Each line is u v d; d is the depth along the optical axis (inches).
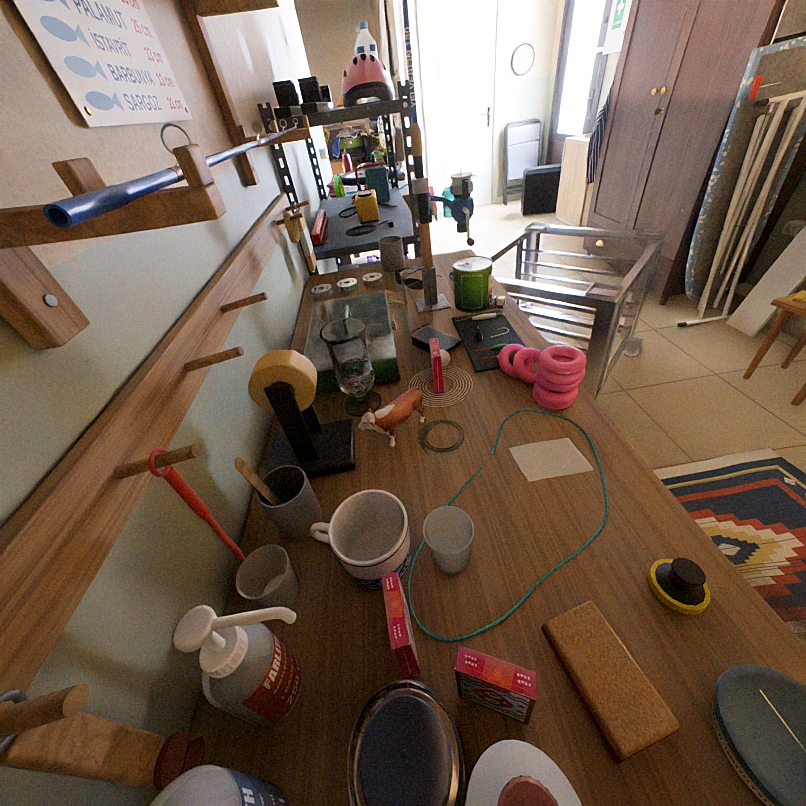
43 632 9.60
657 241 65.01
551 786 8.24
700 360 79.20
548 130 178.62
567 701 14.03
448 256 52.00
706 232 81.21
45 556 9.85
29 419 10.89
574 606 16.33
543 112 178.47
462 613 16.66
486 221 177.54
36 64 13.78
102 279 14.49
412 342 34.71
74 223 6.91
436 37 158.09
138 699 13.09
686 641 15.02
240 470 17.85
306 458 23.67
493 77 168.27
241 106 36.49
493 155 186.48
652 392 73.55
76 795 10.88
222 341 21.56
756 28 66.53
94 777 9.13
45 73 14.07
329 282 50.16
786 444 60.82
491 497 21.10
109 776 9.38
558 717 13.73
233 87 35.16
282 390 20.13
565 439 23.67
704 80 76.45
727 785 12.31
